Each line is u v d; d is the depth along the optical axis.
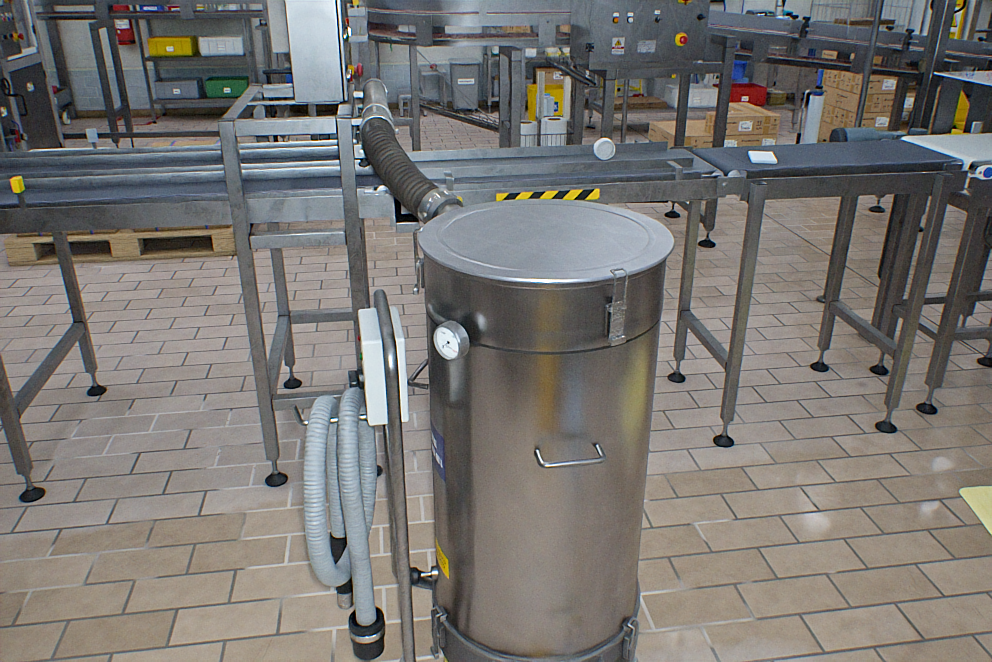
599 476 1.447
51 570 2.149
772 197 2.386
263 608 2.023
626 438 1.453
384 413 1.464
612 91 3.975
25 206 2.098
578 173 2.367
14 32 4.657
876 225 4.900
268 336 3.474
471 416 1.419
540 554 1.493
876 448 2.679
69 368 3.205
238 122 2.040
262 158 2.571
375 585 2.097
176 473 2.553
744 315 2.500
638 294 1.336
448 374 1.430
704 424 2.818
